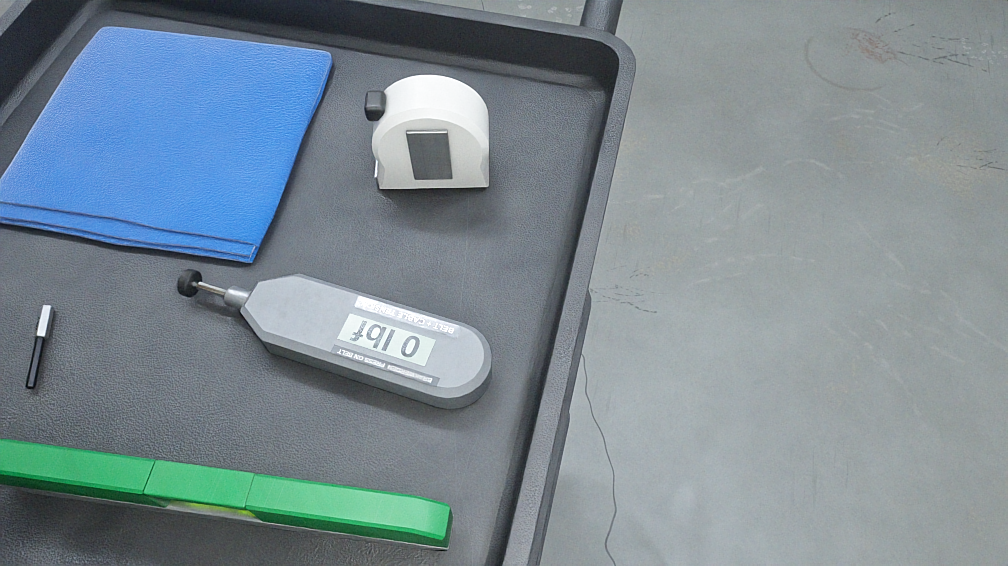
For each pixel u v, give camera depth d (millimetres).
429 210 458
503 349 408
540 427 348
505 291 427
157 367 404
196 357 407
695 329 1329
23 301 427
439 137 419
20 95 512
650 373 1285
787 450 1211
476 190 466
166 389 397
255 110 487
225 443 381
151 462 336
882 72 1666
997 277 1381
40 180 459
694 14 1773
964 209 1464
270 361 405
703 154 1544
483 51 518
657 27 1750
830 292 1367
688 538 1140
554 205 460
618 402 1258
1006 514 1155
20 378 401
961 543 1133
